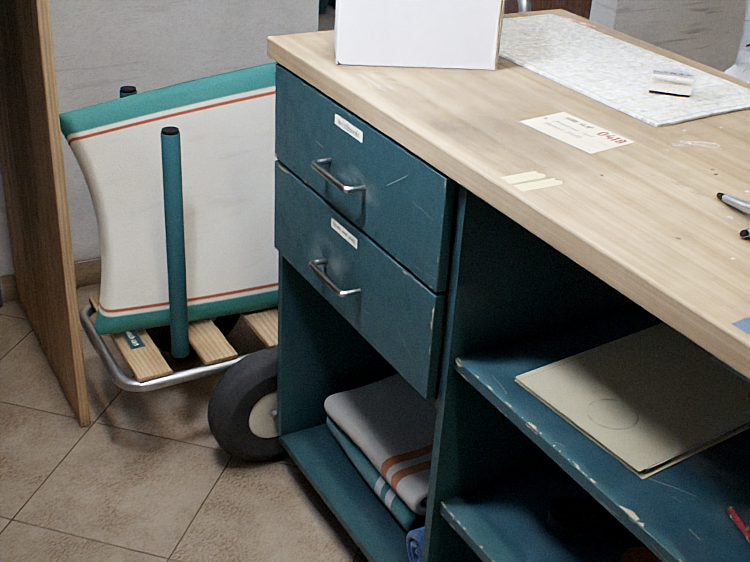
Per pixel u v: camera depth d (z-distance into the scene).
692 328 0.944
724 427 1.276
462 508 1.512
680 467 1.210
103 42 2.476
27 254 2.377
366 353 2.057
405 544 1.790
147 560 1.867
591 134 1.334
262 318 2.188
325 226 1.614
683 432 1.263
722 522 1.127
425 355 1.410
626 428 1.264
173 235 1.903
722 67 3.635
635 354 1.418
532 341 1.445
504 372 1.371
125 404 2.285
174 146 1.820
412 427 1.925
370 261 1.501
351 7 1.501
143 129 1.989
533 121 1.364
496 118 1.369
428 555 1.567
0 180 2.500
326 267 1.642
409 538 1.731
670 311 0.966
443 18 1.518
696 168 1.249
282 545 1.922
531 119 1.371
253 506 2.013
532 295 1.418
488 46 1.545
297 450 2.005
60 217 1.959
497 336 1.420
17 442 2.145
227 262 2.127
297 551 1.910
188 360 2.455
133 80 2.558
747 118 1.430
